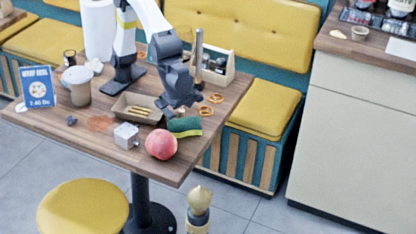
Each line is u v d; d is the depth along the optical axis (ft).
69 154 8.078
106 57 5.911
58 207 5.278
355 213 6.644
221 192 7.550
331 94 5.766
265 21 6.947
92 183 5.589
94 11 5.502
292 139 7.319
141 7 4.291
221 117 5.151
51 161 7.922
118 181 7.638
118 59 5.203
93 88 5.473
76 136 4.800
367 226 6.766
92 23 5.601
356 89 5.576
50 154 8.055
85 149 4.720
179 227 6.963
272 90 7.221
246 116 6.689
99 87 5.431
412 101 5.334
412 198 6.066
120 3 4.553
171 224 6.961
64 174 7.700
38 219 5.119
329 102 5.841
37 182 7.528
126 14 4.730
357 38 5.411
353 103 5.697
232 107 5.313
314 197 6.822
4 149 8.094
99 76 5.673
